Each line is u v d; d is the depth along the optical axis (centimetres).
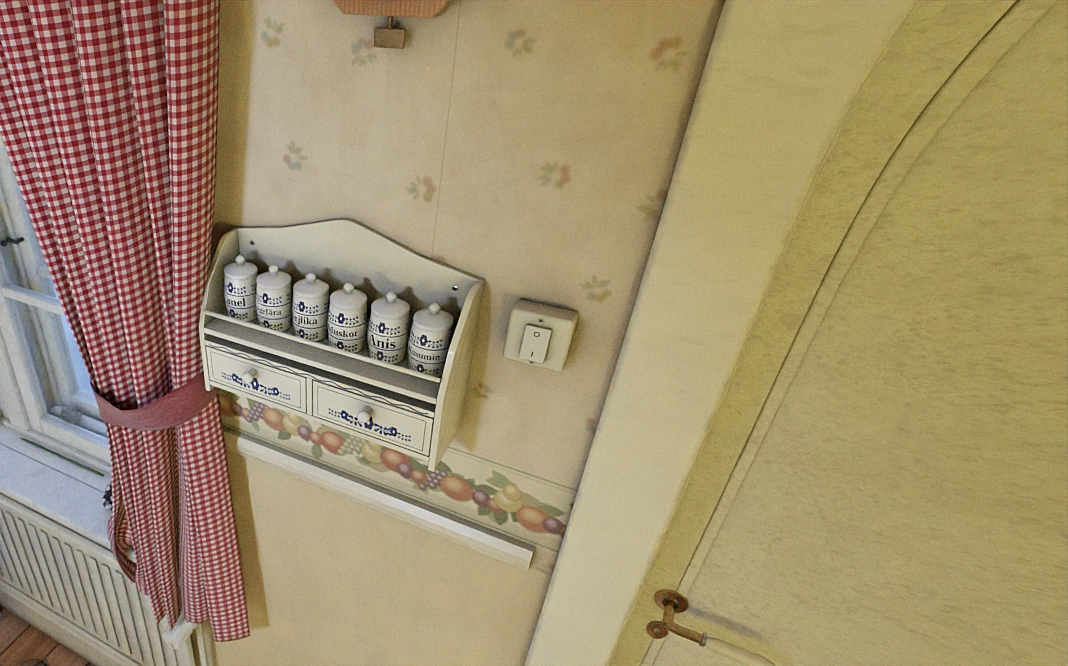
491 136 68.1
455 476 93.2
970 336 70.1
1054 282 66.3
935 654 88.5
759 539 91.8
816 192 69.3
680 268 63.1
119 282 88.2
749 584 95.9
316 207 83.0
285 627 137.5
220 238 93.9
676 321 65.7
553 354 73.2
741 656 95.4
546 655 98.5
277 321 86.2
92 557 155.2
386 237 79.6
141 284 90.6
